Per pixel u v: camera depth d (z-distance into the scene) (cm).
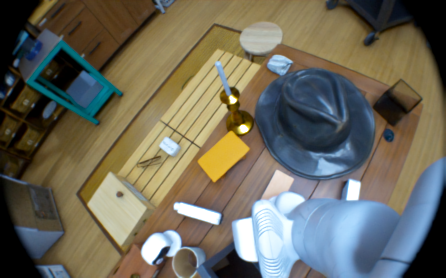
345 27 152.4
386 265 6.6
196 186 57.5
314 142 48.4
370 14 127.8
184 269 46.0
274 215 20.8
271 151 55.0
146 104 172.6
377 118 51.7
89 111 167.3
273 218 20.8
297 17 168.6
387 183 45.3
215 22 191.5
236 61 110.1
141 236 55.8
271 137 57.1
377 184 45.9
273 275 18.9
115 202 84.0
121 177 96.4
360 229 11.9
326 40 152.0
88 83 166.9
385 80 127.7
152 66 189.5
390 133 48.6
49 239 135.8
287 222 20.5
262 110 60.8
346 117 41.3
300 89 47.9
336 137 45.4
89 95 166.2
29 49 118.3
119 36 198.7
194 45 185.8
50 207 149.2
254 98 63.7
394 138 48.6
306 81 47.6
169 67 182.9
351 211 13.0
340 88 43.2
